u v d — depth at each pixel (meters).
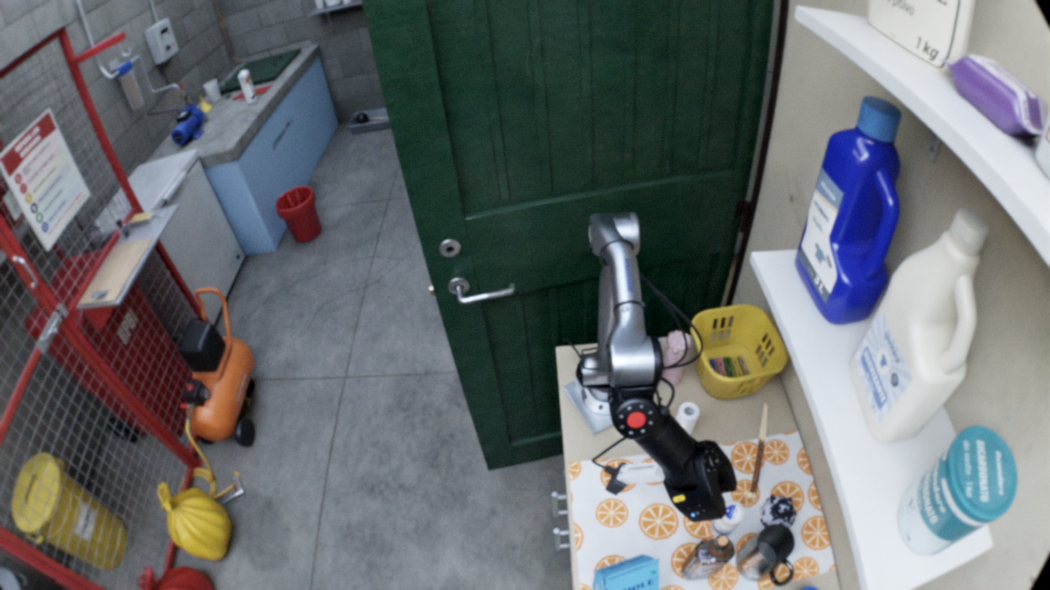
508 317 1.413
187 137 2.658
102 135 1.500
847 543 0.768
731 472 0.745
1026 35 0.287
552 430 1.878
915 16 0.358
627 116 1.052
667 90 1.022
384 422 2.176
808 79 0.848
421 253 2.929
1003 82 0.263
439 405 2.218
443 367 2.360
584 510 0.972
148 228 1.646
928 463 0.482
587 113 1.032
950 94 0.328
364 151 3.859
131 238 1.618
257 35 3.618
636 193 1.184
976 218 0.369
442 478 1.972
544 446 1.919
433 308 2.624
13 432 1.458
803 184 0.952
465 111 0.985
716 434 1.054
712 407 1.103
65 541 1.350
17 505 1.246
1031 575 0.285
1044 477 0.309
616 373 0.668
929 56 0.363
